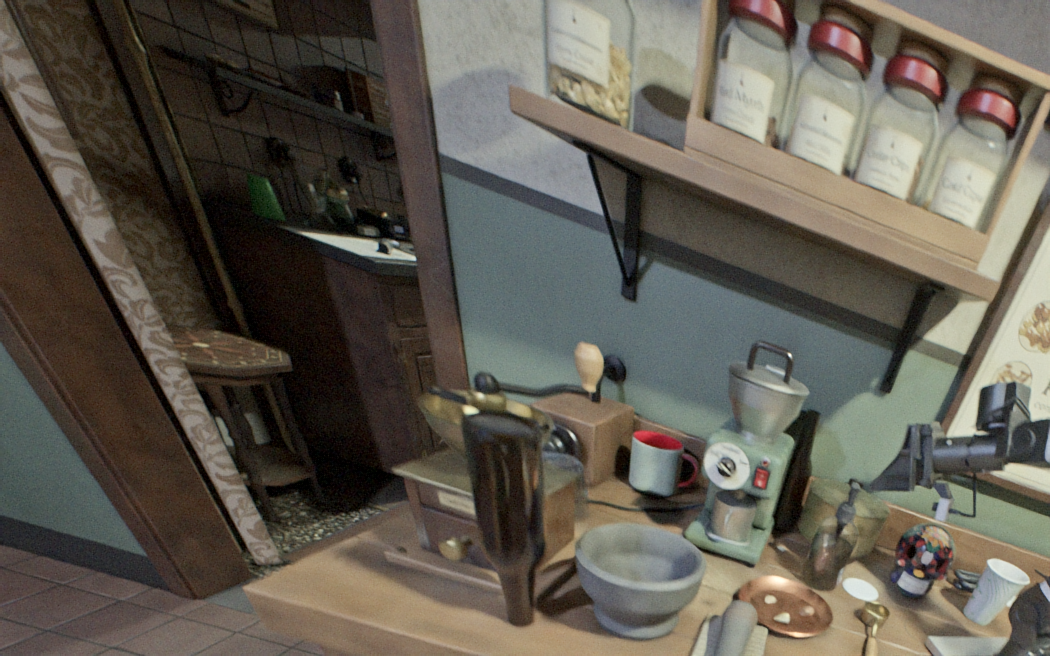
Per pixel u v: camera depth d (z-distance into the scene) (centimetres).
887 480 76.6
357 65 182.0
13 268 92.6
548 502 56.6
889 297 77.3
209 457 131.5
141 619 131.4
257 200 157.6
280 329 177.1
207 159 151.2
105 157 133.3
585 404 82.9
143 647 125.6
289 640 140.0
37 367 100.1
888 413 88.1
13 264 92.5
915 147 54.4
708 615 63.4
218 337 155.0
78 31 122.9
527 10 62.5
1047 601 63.2
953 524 99.2
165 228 148.7
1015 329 77.1
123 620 129.7
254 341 160.6
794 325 81.1
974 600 86.5
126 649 124.0
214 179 154.1
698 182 56.1
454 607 52.6
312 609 47.2
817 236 60.5
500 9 62.7
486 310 84.9
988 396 67.5
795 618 70.6
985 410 68.1
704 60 52.1
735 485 71.0
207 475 139.4
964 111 53.1
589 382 52.5
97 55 126.8
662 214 74.0
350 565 52.8
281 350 161.5
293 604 47.0
